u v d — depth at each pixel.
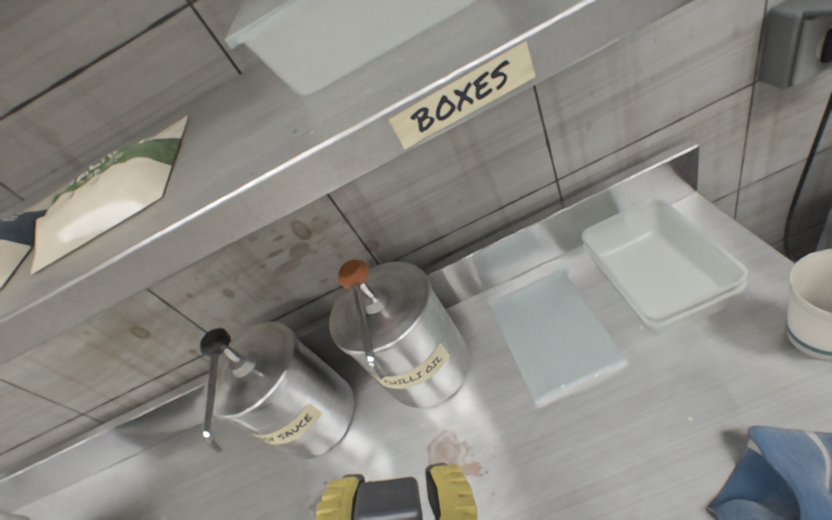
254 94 0.374
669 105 0.601
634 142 0.629
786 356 0.482
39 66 0.419
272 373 0.549
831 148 0.725
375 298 0.537
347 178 0.261
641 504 0.449
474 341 0.666
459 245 0.687
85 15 0.401
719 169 0.701
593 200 0.641
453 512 0.198
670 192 0.664
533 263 0.702
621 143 0.625
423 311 0.516
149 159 0.324
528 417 0.556
